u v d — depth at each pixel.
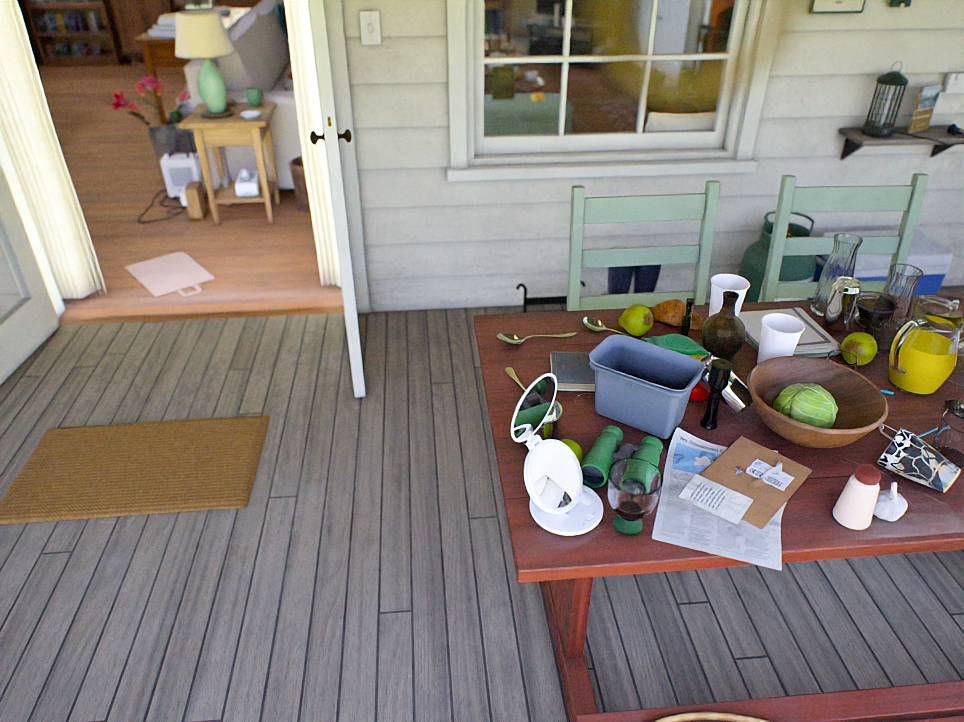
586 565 1.190
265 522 2.278
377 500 2.360
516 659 1.876
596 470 1.325
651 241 3.355
